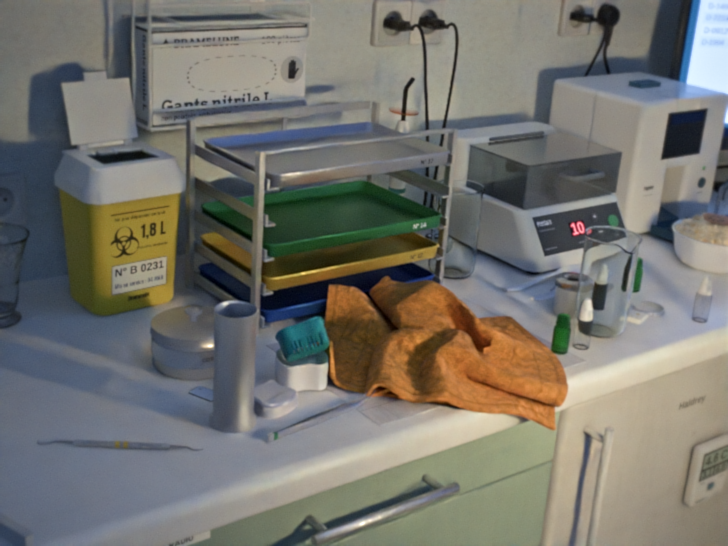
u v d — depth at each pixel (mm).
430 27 1712
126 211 1339
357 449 1119
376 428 1158
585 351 1381
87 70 1426
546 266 1615
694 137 1822
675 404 1538
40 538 937
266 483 1054
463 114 1859
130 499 1002
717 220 1705
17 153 1406
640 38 2072
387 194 1575
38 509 977
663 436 1547
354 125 1566
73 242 1375
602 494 1418
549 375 1294
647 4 2052
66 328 1341
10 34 1350
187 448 1087
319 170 1323
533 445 1344
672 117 1768
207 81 1456
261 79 1506
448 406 1216
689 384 1543
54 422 1124
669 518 1635
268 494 1057
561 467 1420
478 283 1580
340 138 1535
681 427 1569
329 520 1166
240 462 1075
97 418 1138
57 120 1424
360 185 1611
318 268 1425
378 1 1662
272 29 1490
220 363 1107
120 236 1346
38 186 1438
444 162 1448
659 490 1590
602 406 1430
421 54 1759
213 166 1591
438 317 1354
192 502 1009
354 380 1249
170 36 1401
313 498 1140
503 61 1875
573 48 1970
